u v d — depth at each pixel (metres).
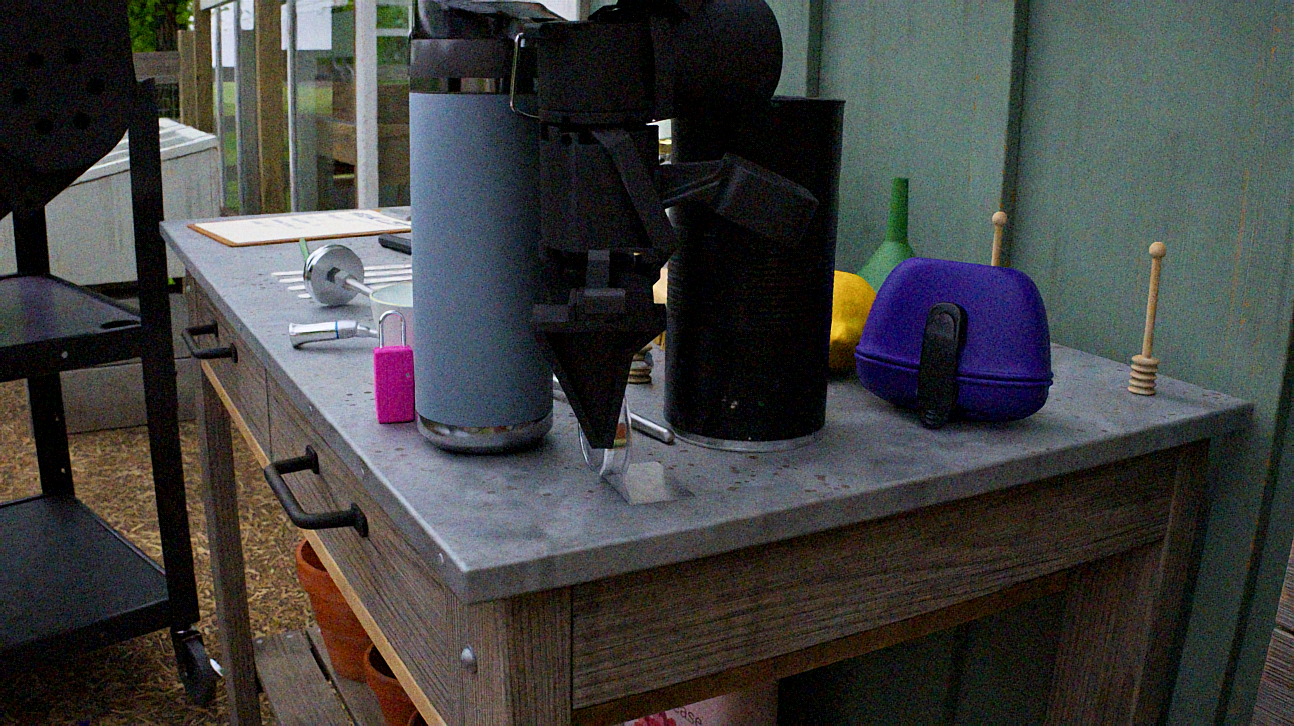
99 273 3.164
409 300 0.768
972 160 1.026
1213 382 0.845
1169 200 0.863
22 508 2.210
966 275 0.702
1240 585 0.817
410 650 0.718
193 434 3.311
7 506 2.215
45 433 2.269
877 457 0.654
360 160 3.186
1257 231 0.778
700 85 0.532
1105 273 0.929
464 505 0.570
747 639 0.631
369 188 3.172
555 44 0.508
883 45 1.139
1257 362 0.789
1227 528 0.825
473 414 0.627
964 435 0.697
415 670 0.714
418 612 0.690
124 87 0.388
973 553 0.707
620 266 0.547
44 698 1.869
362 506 0.783
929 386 0.702
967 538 0.701
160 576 1.945
